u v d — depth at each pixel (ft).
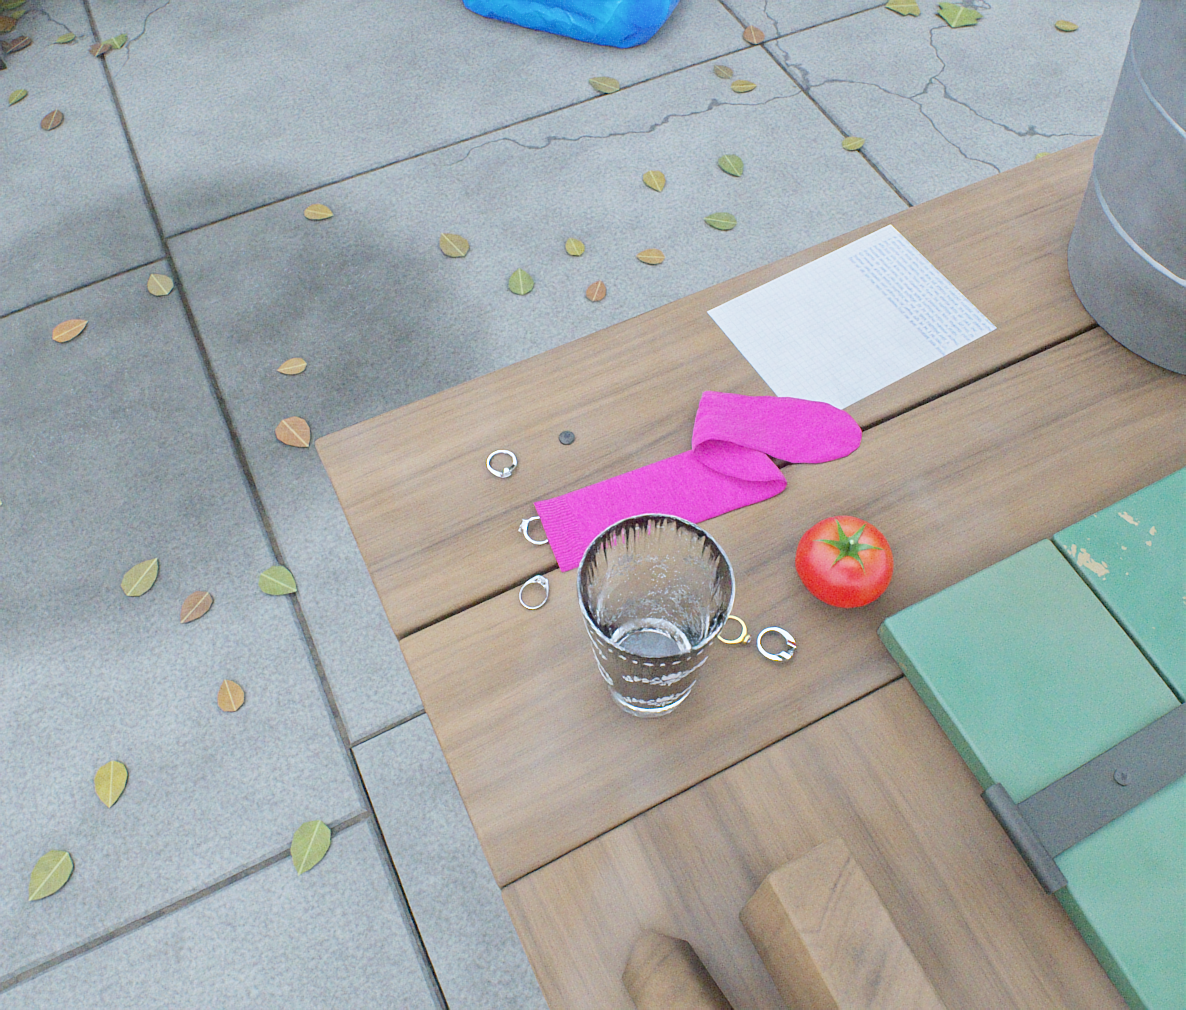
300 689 4.816
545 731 1.928
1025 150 6.848
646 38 7.338
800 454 2.255
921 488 2.220
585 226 6.446
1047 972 1.711
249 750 4.661
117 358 5.854
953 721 1.867
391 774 4.607
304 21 7.555
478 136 6.916
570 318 6.042
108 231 6.394
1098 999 1.687
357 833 4.471
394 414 2.311
